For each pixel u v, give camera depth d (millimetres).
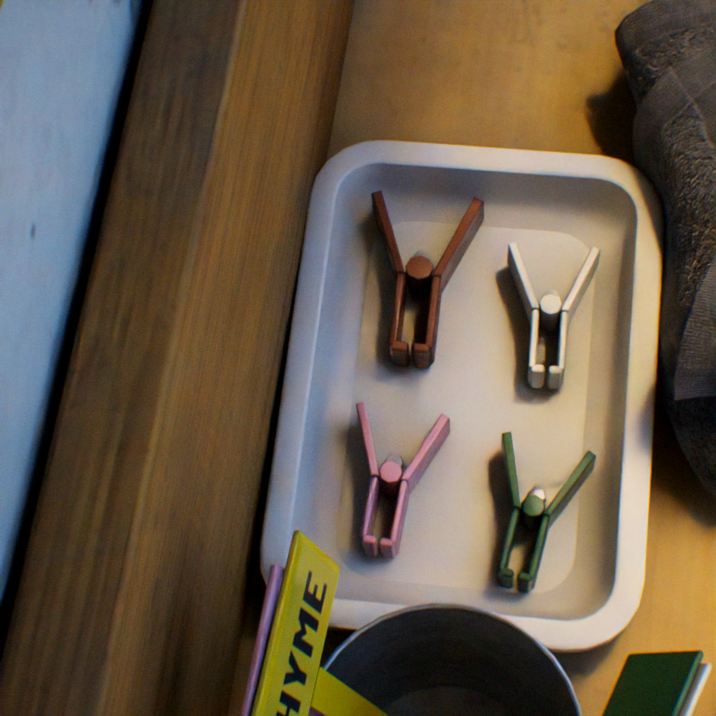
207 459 360
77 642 299
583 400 446
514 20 494
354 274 462
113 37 340
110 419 315
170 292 324
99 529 307
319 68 448
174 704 355
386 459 434
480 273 461
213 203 337
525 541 433
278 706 329
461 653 397
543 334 454
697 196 427
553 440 442
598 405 444
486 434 444
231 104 343
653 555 432
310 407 437
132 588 306
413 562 432
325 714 354
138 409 315
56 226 317
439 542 434
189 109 339
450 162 458
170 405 320
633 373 432
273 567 328
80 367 319
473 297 459
